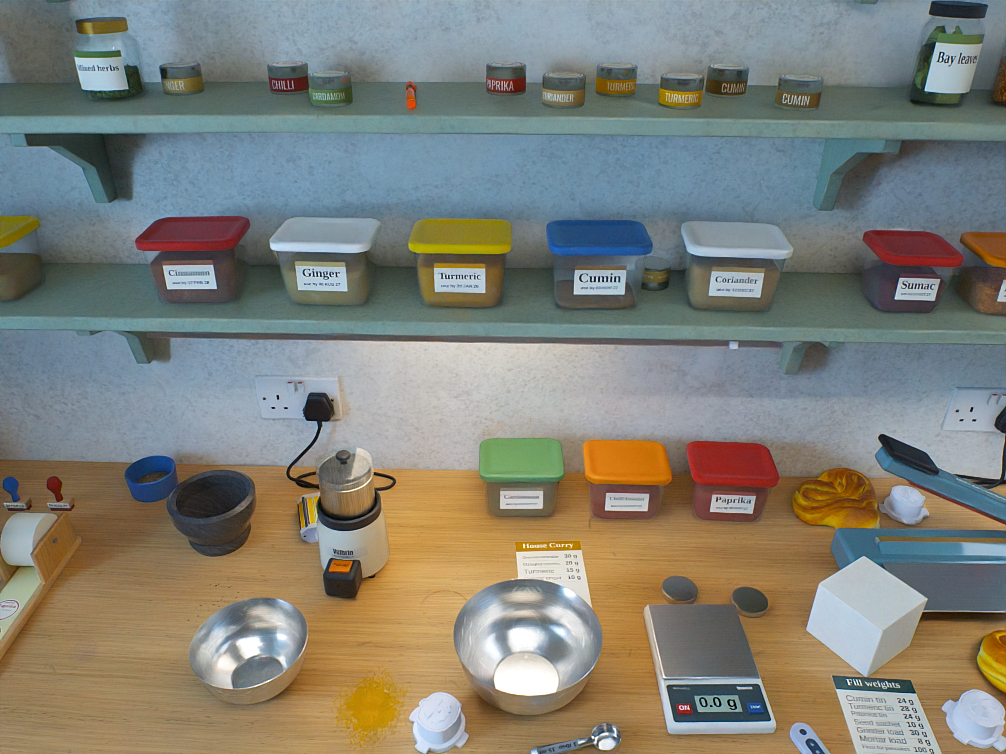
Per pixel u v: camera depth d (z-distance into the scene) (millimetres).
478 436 1411
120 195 1206
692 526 1311
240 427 1419
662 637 1075
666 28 1061
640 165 1157
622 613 1148
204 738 970
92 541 1277
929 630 1116
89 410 1412
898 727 980
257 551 1259
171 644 1097
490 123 918
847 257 1217
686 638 1073
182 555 1250
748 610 1137
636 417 1380
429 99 997
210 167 1180
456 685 1040
